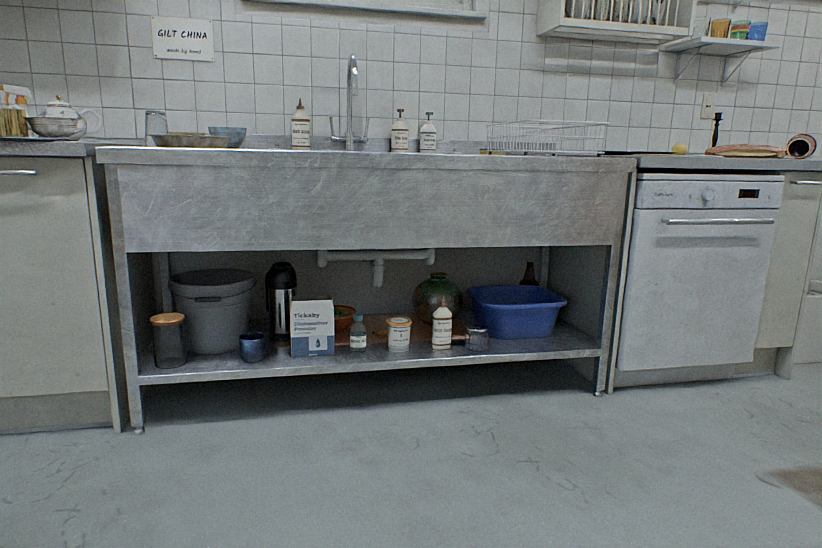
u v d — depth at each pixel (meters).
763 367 2.339
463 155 1.742
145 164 1.555
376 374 2.261
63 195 1.558
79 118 1.660
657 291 2.025
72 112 1.857
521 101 2.379
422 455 1.662
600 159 1.847
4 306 1.590
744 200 2.013
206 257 2.248
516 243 1.856
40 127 1.642
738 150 2.155
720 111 2.598
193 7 2.031
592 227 1.904
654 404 2.044
